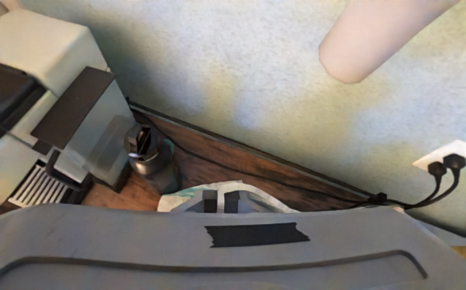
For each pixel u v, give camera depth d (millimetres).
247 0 278
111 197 493
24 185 430
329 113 408
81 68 351
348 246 83
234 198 142
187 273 70
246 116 515
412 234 89
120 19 379
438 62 241
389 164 462
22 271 61
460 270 68
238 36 336
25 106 275
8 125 262
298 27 287
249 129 558
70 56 318
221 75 428
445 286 62
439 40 221
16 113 267
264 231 93
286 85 390
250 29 318
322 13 256
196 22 337
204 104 535
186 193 486
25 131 285
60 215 87
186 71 453
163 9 333
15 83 265
